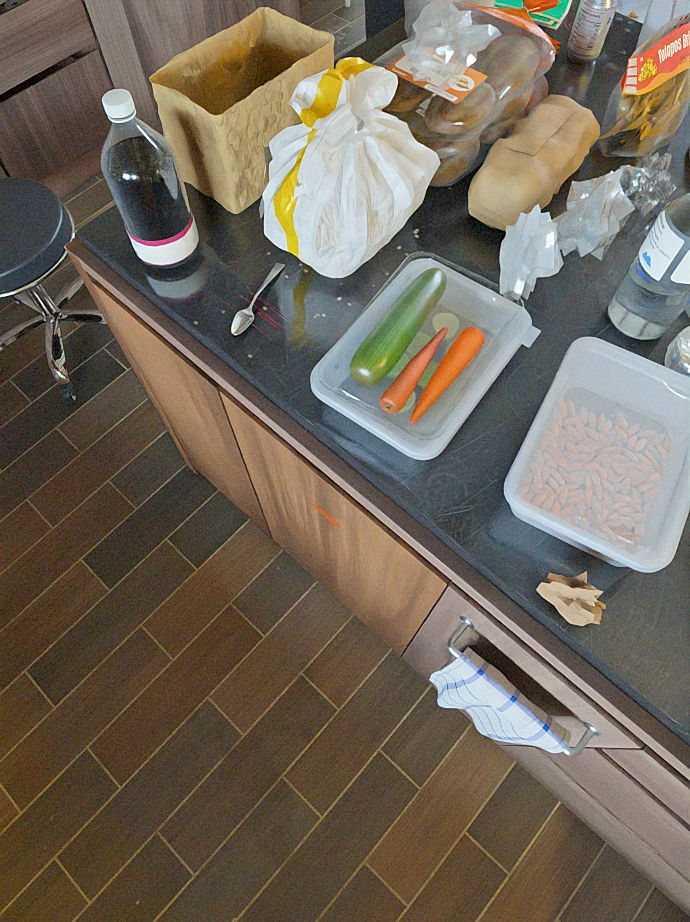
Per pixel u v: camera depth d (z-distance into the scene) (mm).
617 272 905
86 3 1838
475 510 740
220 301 883
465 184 988
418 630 1186
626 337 852
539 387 816
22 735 1465
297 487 994
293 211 777
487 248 926
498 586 722
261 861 1350
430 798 1404
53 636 1570
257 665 1538
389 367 731
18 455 1801
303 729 1472
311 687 1514
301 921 1298
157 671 1532
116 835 1372
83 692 1510
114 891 1323
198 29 2012
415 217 955
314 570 1466
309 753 1448
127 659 1545
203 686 1516
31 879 1332
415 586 905
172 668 1535
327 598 1612
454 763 1436
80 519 1712
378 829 1377
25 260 1489
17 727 1473
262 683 1519
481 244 930
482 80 873
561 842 1361
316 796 1407
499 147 882
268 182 842
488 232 941
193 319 869
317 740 1461
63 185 2253
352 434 786
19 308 2046
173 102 844
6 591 1622
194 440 1381
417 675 1525
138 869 1342
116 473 1775
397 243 931
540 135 872
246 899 1317
